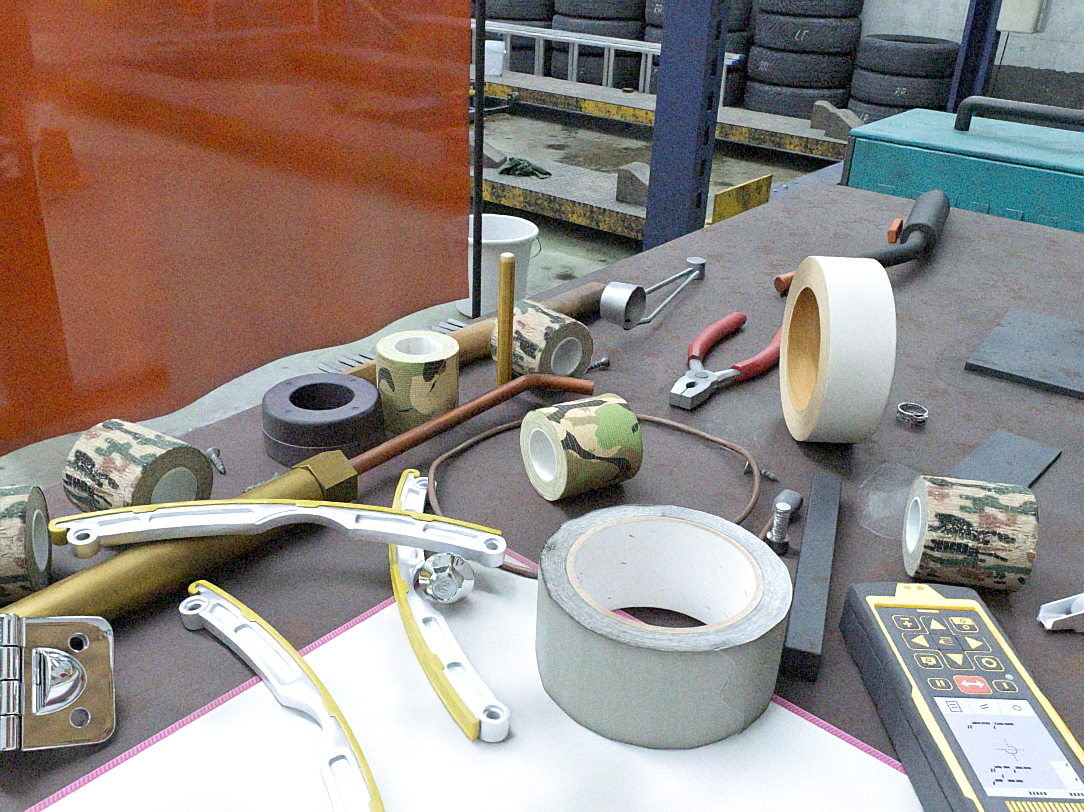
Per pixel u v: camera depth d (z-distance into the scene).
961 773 0.348
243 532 0.466
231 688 0.416
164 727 0.395
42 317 1.887
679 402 0.665
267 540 0.500
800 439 0.616
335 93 2.206
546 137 5.815
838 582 0.501
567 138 5.815
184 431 2.475
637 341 0.770
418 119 2.471
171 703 0.407
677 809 0.365
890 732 0.399
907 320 0.836
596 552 0.444
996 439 0.641
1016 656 0.411
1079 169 1.316
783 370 0.665
